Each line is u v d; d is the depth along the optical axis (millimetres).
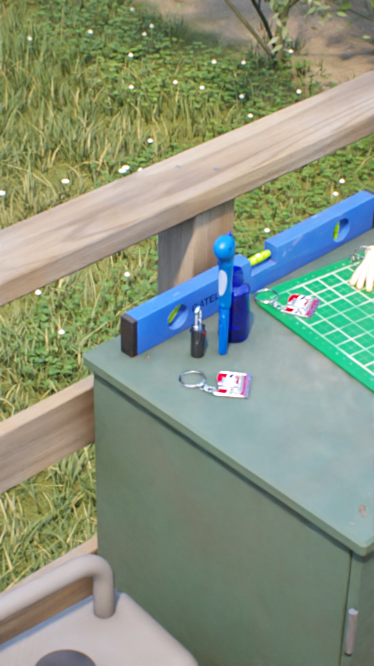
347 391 1741
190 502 1766
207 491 1730
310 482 1608
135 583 1943
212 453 1669
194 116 5008
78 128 4941
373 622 1648
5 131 4890
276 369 1773
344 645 1648
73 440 1888
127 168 4649
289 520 1631
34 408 1831
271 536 1669
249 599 1754
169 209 1767
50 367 3811
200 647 1883
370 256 1936
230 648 1830
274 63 5347
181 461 1746
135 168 4676
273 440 1665
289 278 1935
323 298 1892
